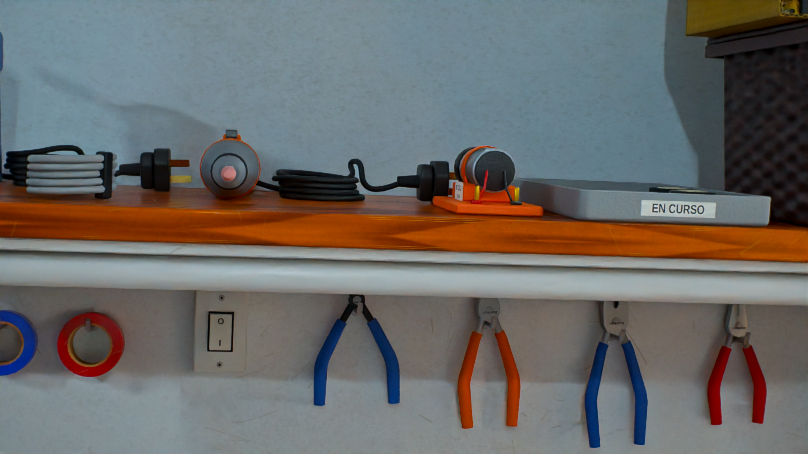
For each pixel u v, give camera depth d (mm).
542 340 1146
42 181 828
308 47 1108
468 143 1138
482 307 1118
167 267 830
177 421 1102
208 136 1103
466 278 860
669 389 1169
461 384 1114
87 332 1083
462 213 884
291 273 842
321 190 976
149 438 1099
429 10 1122
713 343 1171
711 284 888
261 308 1104
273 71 1106
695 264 876
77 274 820
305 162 1118
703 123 1171
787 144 941
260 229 818
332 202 963
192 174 1103
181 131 1099
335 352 1118
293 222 821
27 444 1084
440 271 859
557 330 1147
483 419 1144
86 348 1084
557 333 1147
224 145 912
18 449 1083
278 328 1108
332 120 1118
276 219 819
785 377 1186
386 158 1128
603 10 1146
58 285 825
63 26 1075
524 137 1146
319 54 1111
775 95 960
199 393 1102
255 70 1103
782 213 952
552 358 1149
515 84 1140
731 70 1046
